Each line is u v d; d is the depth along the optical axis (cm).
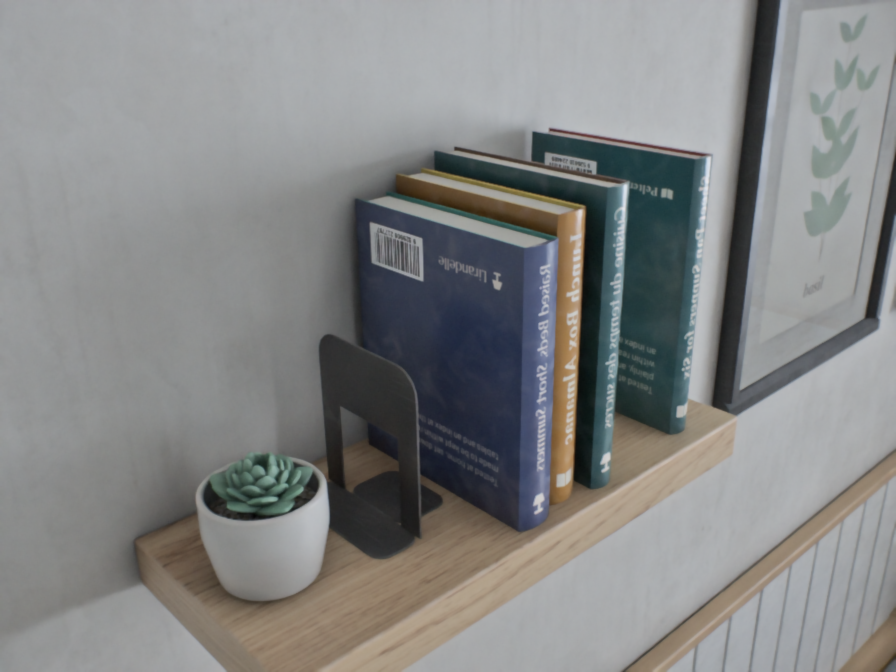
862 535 168.7
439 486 70.3
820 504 156.6
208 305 63.4
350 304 72.2
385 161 70.5
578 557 107.0
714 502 127.8
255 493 56.4
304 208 66.6
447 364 65.3
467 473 67.2
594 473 69.0
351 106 66.8
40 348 56.2
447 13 70.4
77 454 59.9
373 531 64.7
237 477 57.0
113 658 66.5
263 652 53.9
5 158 51.7
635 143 74.0
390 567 61.2
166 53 56.3
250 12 59.3
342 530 64.9
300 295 68.6
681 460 75.0
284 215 65.6
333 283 70.4
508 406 61.6
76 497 60.8
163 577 61.9
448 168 71.3
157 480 64.7
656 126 93.1
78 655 64.4
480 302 60.7
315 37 63.1
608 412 67.3
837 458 155.8
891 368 161.3
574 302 62.0
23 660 61.5
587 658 115.5
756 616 144.0
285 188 65.0
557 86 81.3
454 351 64.3
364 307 71.1
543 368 60.4
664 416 76.9
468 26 72.3
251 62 60.4
